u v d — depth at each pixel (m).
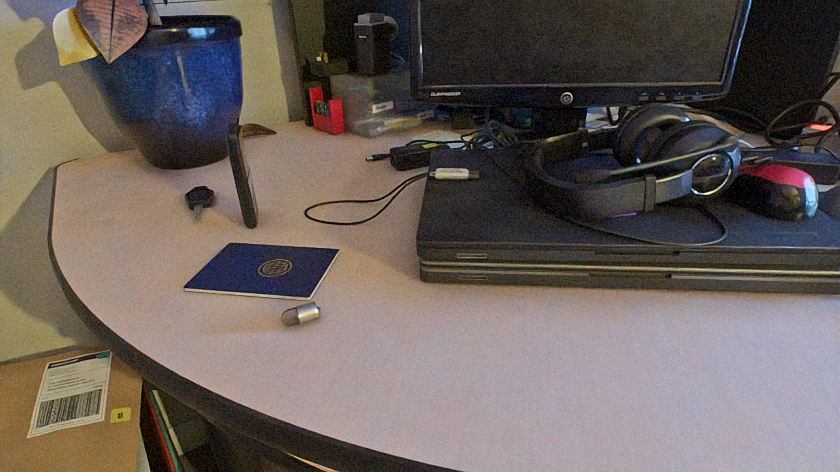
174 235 0.548
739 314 0.395
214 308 0.422
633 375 0.339
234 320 0.406
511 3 0.683
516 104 0.742
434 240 0.418
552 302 0.417
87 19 0.558
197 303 0.429
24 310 0.866
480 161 0.594
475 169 0.570
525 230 0.430
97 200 0.644
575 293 0.428
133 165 0.766
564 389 0.329
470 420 0.308
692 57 0.697
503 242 0.412
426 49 0.718
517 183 0.528
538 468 0.277
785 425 0.298
